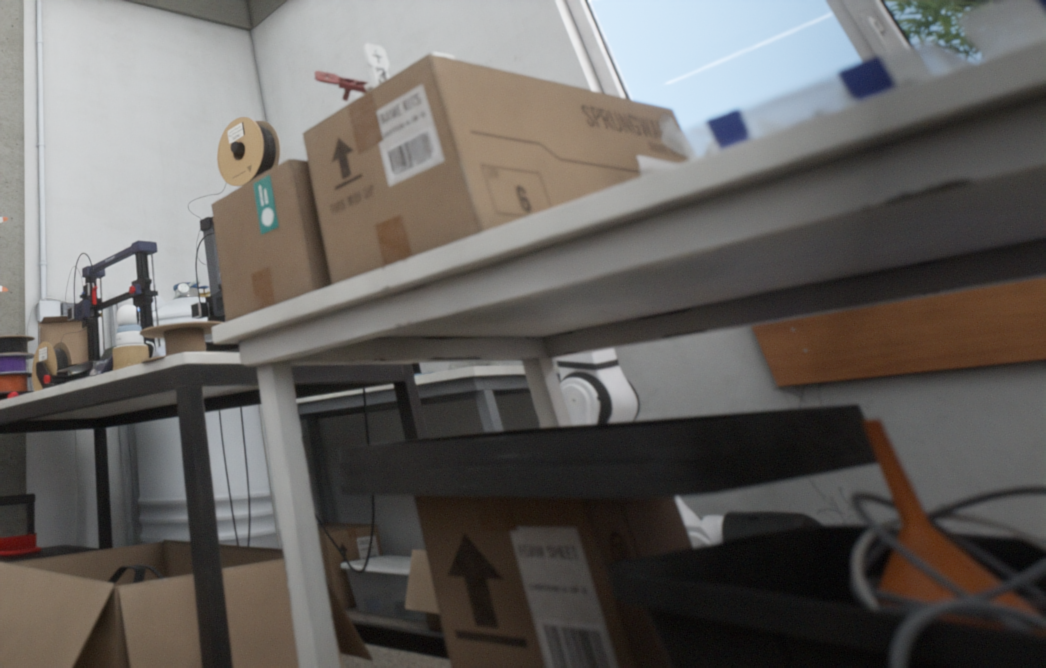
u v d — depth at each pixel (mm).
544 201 876
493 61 3058
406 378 1783
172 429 2740
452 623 970
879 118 508
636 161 1008
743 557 733
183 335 1580
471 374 2266
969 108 474
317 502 3417
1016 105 473
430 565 1009
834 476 1949
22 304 3141
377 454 992
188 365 1466
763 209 584
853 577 598
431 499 1027
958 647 458
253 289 1141
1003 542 698
